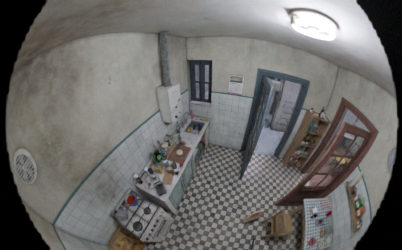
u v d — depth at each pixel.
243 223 1.620
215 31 1.484
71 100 0.571
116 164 1.157
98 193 0.857
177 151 2.001
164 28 1.124
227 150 3.273
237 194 2.167
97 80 0.790
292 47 1.497
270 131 3.948
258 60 1.912
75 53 0.473
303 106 1.982
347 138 2.216
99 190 0.878
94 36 0.577
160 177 1.634
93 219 0.681
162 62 1.540
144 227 0.986
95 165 0.870
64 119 0.525
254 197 2.059
